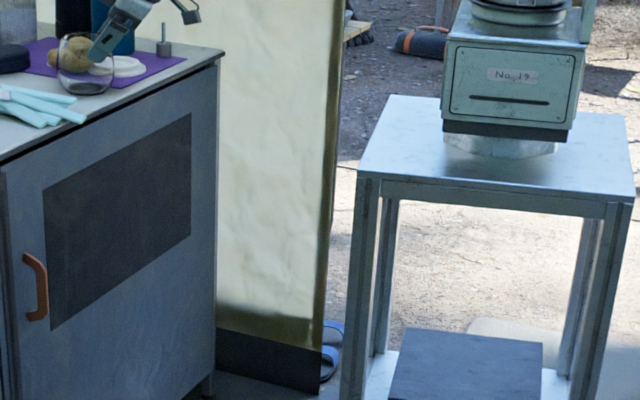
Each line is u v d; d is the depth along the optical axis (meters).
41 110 1.800
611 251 1.905
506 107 1.902
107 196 1.968
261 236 2.483
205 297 2.409
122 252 2.058
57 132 1.794
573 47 1.838
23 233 1.778
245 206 2.468
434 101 2.253
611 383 2.700
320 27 2.234
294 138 2.359
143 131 2.024
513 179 1.892
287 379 2.627
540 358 2.335
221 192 2.477
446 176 1.893
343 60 3.156
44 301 1.810
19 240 1.773
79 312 1.979
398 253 3.311
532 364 2.312
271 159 2.399
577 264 2.335
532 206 1.887
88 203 1.920
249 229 2.488
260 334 2.600
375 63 5.088
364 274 1.995
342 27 2.217
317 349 2.556
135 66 2.044
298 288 2.504
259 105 2.356
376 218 1.943
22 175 1.740
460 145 2.008
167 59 2.137
